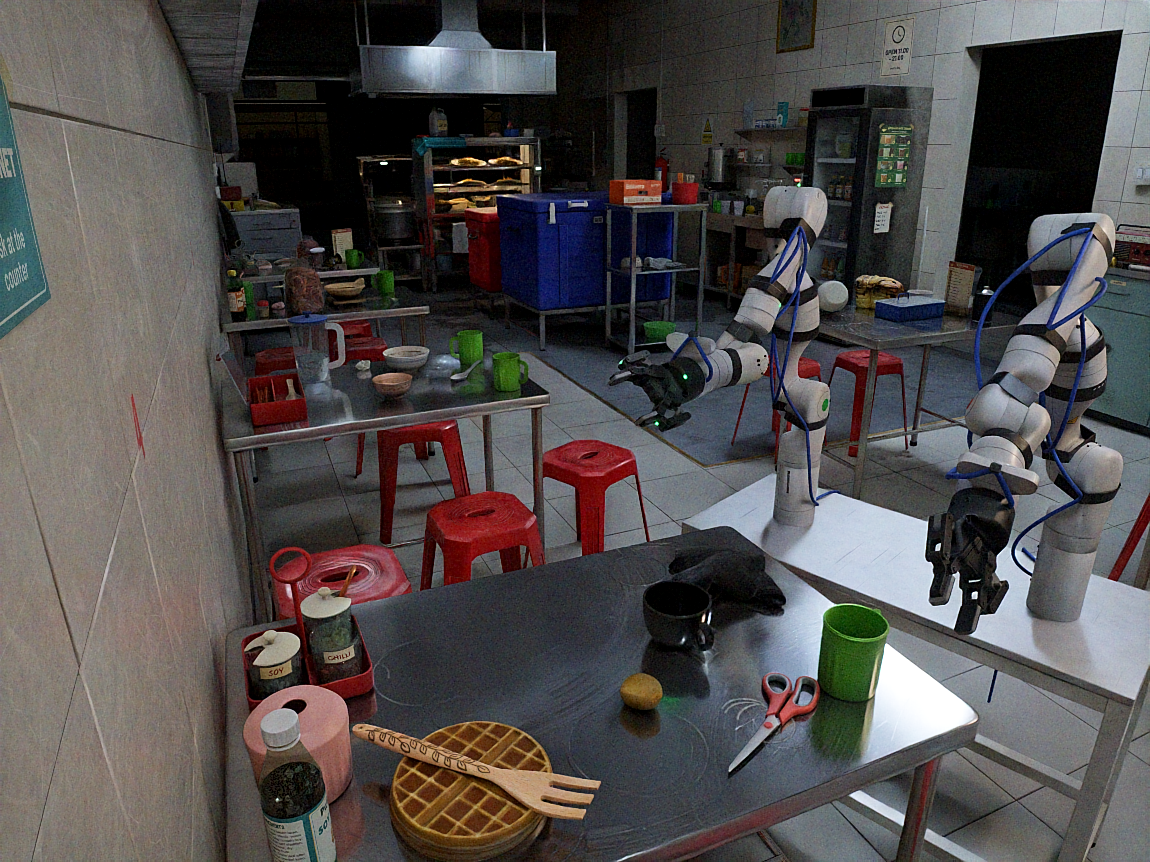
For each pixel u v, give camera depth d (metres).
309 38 10.854
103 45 0.863
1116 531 3.005
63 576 0.418
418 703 1.006
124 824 0.454
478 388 2.326
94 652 0.458
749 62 7.204
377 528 3.095
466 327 6.536
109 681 0.482
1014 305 7.375
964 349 5.757
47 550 0.398
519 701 1.010
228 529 1.875
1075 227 1.083
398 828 0.802
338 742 0.835
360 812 0.836
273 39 10.678
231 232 5.454
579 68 10.546
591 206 5.524
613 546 2.946
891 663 1.075
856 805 1.611
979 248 8.483
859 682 0.987
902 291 3.352
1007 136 7.952
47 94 0.543
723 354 1.354
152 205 1.189
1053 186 7.574
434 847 0.769
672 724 0.967
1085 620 1.374
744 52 7.249
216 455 1.860
